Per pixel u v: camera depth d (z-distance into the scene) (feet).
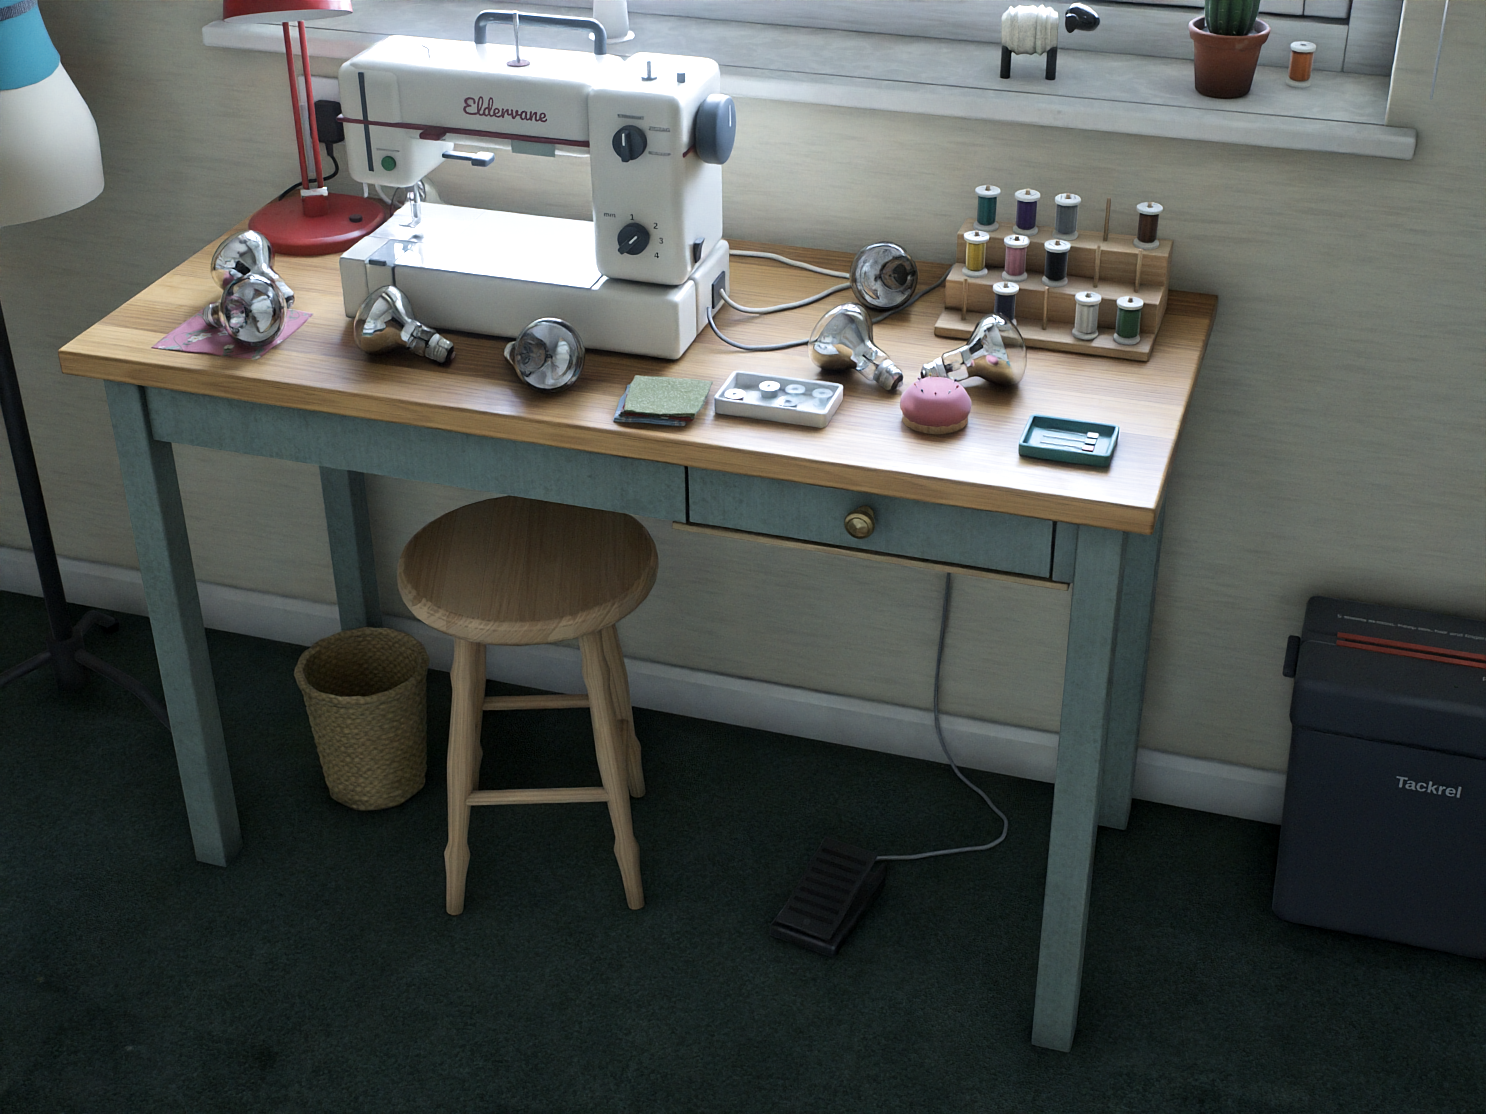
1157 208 7.141
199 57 8.458
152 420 7.384
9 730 9.320
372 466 7.170
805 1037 7.580
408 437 7.054
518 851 8.534
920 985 7.814
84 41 8.597
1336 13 7.512
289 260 7.876
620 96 6.660
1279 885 8.034
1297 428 7.751
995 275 7.298
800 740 9.196
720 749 9.142
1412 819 7.641
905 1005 7.721
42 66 7.809
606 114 6.696
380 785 8.680
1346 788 7.659
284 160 8.583
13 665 9.782
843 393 6.830
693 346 7.163
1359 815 7.708
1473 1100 7.277
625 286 7.007
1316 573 8.037
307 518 9.554
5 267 9.360
